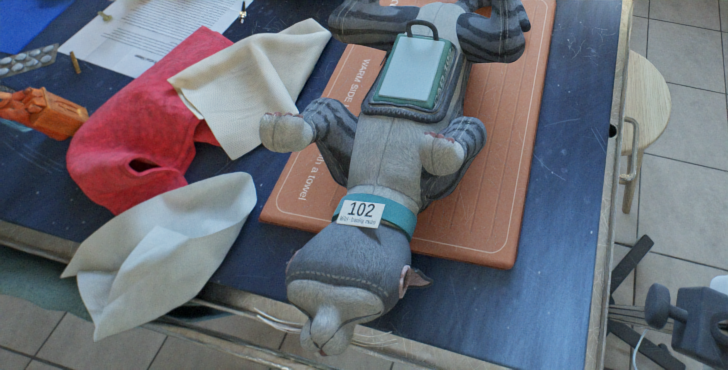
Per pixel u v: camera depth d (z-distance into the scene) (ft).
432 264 1.373
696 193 3.947
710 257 3.624
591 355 1.389
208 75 1.657
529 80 1.738
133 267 1.312
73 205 1.462
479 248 1.358
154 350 3.173
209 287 1.484
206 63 1.660
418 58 1.388
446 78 1.414
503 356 1.234
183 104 1.565
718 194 3.945
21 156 1.561
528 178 1.516
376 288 0.977
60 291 1.406
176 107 1.551
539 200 1.501
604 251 1.576
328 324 0.942
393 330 1.266
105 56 1.829
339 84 1.710
